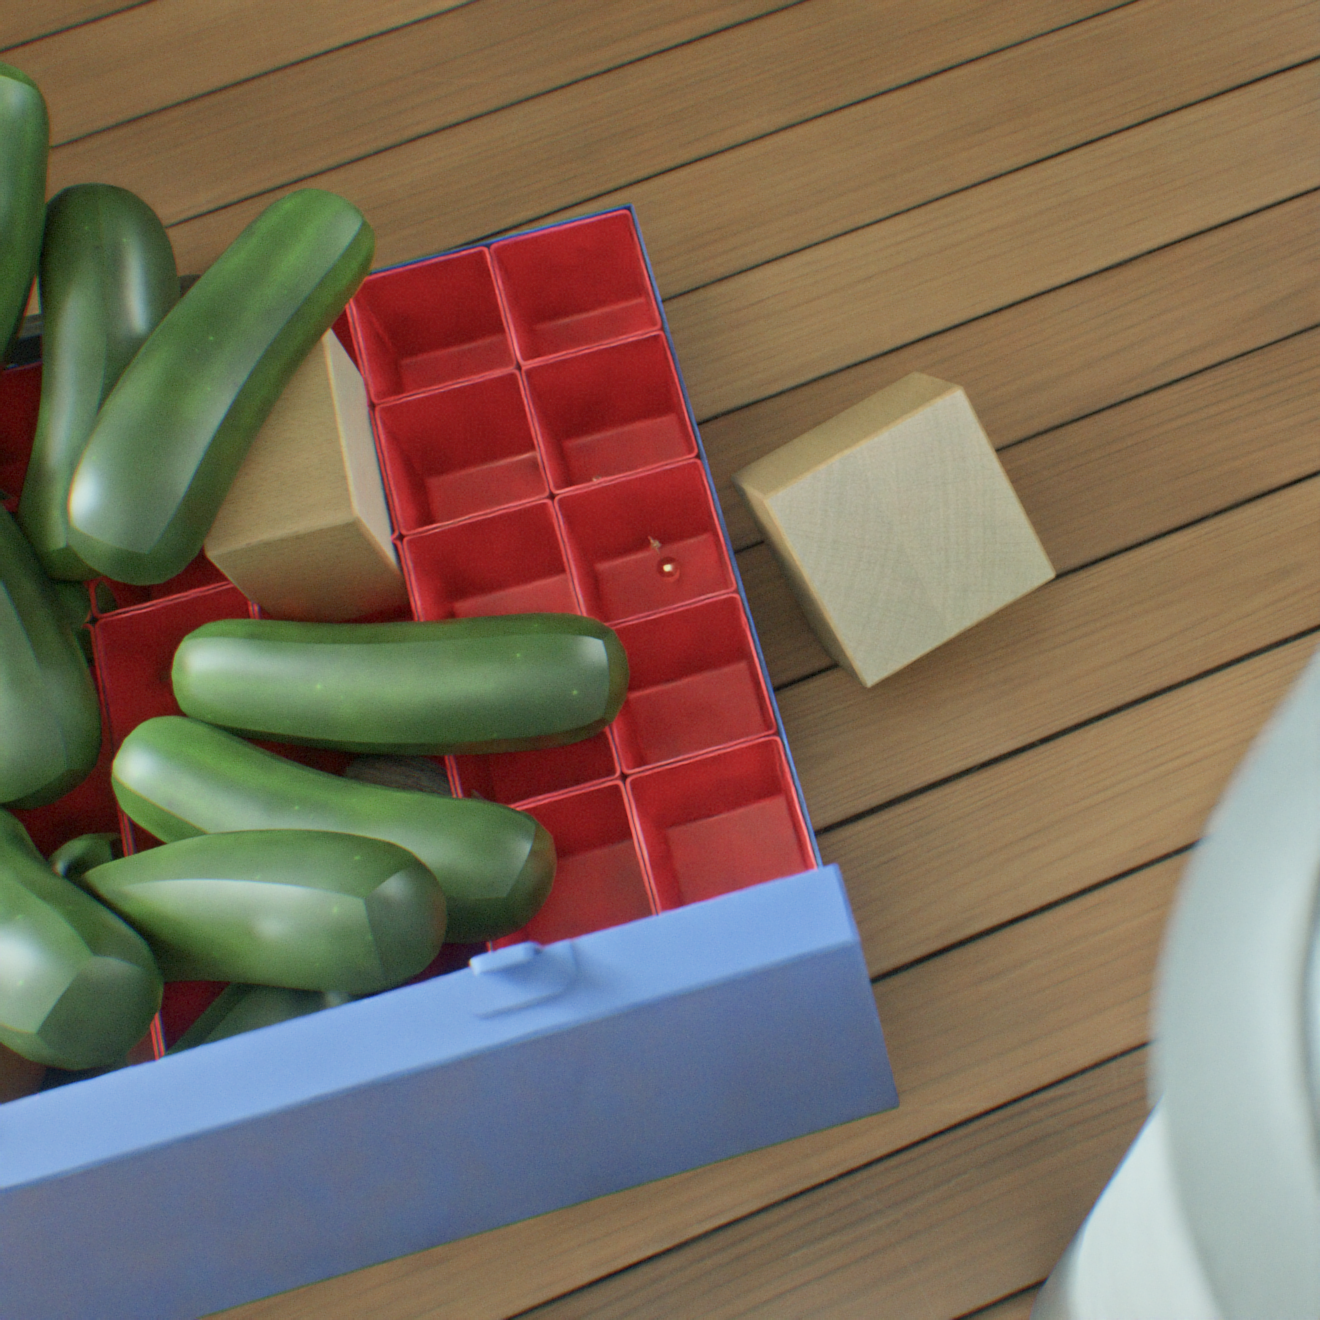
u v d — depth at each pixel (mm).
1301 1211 104
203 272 849
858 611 724
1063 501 799
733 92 876
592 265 806
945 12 888
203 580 794
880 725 767
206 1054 348
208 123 877
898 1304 689
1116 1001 726
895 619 729
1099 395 816
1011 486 734
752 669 770
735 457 810
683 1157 613
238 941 596
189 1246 475
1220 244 841
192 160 870
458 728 667
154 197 863
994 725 766
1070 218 848
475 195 860
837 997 406
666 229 851
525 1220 703
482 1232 702
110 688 715
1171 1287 197
